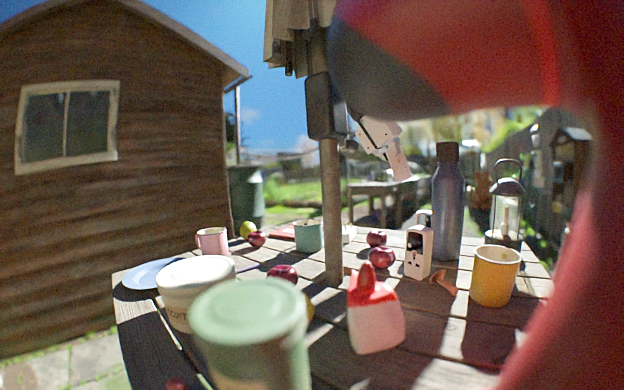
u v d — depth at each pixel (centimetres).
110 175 107.3
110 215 109.2
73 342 74.9
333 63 14.8
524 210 292.0
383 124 50.0
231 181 203.2
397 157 54.5
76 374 53.0
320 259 52.1
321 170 38.8
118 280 39.1
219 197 179.4
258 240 62.0
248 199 210.3
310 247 56.2
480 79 8.5
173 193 146.6
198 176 162.1
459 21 6.6
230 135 2587.6
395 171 54.9
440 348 19.6
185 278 26.9
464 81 9.3
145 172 127.8
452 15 6.6
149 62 113.4
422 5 7.3
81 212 91.9
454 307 26.5
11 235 47.6
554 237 160.7
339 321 28.1
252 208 214.4
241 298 15.2
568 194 103.8
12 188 47.8
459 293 29.7
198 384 16.6
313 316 30.6
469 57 7.8
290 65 40.6
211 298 15.2
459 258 43.0
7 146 40.2
